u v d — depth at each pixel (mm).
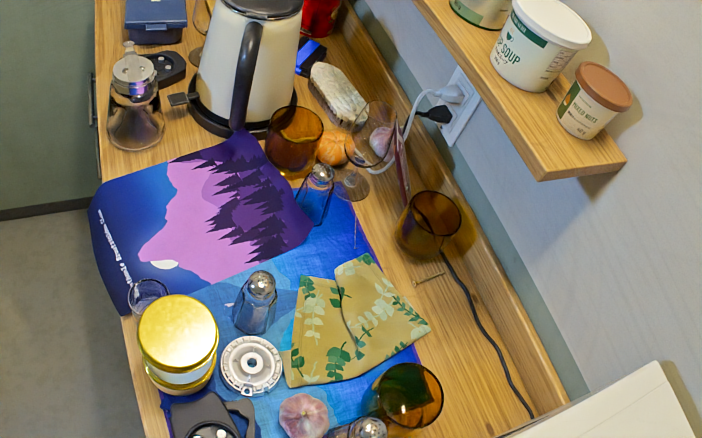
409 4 806
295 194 747
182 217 670
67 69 1096
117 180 673
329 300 662
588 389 577
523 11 444
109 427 1203
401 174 700
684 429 389
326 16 946
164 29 803
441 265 749
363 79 948
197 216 677
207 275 633
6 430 1097
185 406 512
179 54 821
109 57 804
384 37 895
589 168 467
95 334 1335
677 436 383
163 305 477
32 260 1391
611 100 431
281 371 576
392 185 812
